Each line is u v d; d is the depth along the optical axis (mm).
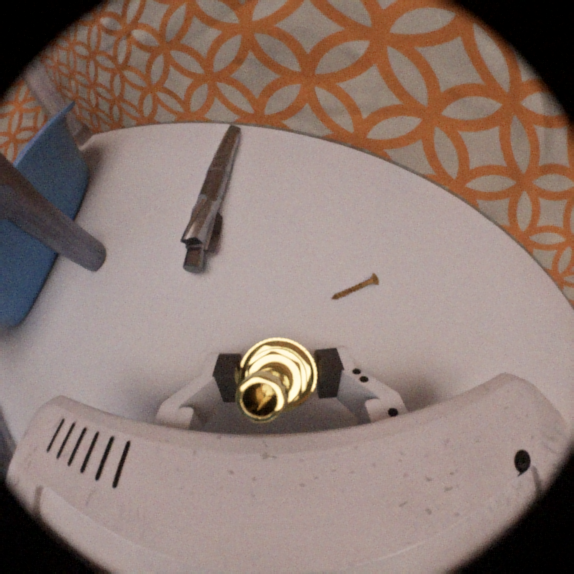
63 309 129
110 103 172
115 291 130
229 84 136
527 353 90
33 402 98
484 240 125
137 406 104
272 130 175
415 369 102
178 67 119
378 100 106
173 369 111
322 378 80
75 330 122
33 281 122
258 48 94
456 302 112
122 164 184
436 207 136
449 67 50
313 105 135
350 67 90
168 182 160
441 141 106
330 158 156
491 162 89
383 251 126
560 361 75
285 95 134
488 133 72
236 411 102
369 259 125
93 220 158
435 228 130
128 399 105
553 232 75
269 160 158
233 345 114
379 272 122
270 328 116
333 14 51
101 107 180
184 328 118
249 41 88
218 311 121
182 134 188
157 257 135
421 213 135
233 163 160
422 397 96
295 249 130
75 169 147
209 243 124
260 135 172
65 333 122
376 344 109
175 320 120
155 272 132
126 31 58
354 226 133
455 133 92
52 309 130
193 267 115
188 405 66
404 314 113
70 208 151
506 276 114
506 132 59
